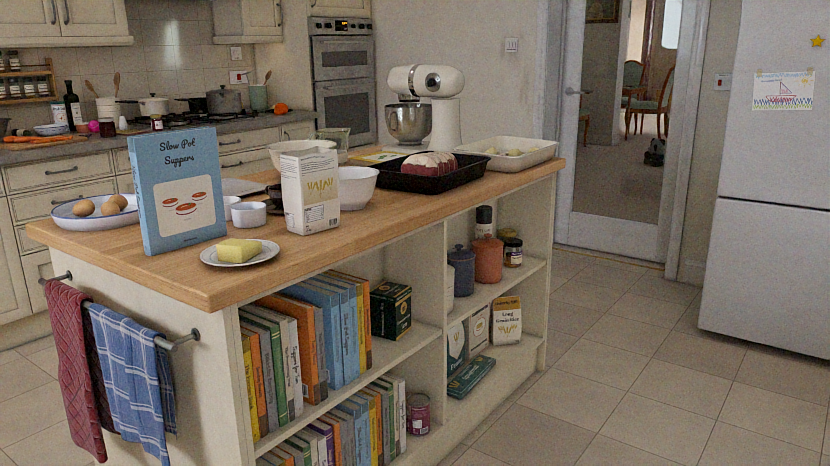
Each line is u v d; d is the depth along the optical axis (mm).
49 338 2882
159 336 1224
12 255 2674
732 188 2561
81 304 1362
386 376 1728
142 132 3117
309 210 1394
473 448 2062
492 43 3795
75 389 1457
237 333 1173
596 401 2319
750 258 2586
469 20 3852
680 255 3417
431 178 1725
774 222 2495
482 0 3762
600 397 2345
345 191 1563
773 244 2518
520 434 2132
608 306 3146
